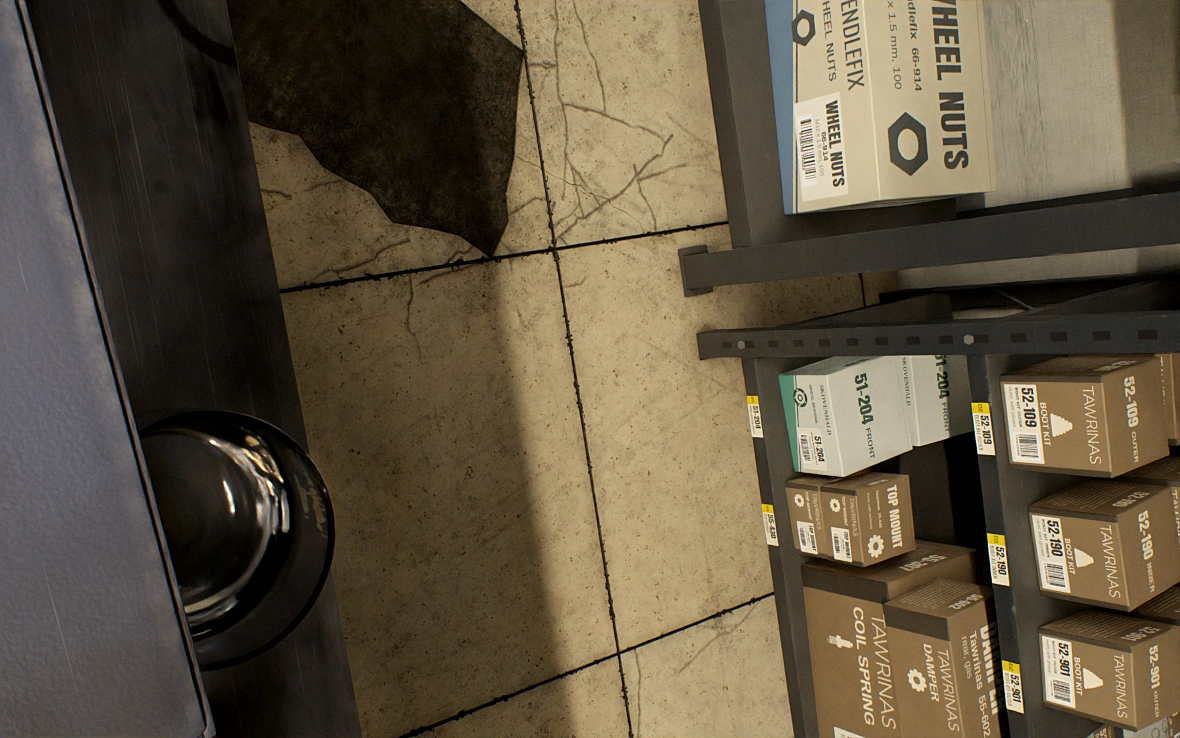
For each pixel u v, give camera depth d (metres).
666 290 1.732
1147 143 1.590
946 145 1.559
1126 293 1.481
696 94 1.757
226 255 0.481
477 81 1.558
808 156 1.586
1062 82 1.678
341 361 1.456
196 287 0.475
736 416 1.810
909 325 1.412
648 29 1.706
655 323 1.722
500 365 1.580
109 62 0.455
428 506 1.525
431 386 1.524
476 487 1.563
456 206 1.544
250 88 1.392
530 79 1.599
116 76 0.457
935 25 1.543
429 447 1.524
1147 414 1.283
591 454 1.663
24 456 0.219
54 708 0.222
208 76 0.476
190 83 0.472
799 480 1.698
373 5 1.476
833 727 1.719
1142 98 1.584
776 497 1.697
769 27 1.614
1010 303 1.806
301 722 0.502
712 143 1.775
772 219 1.631
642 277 1.707
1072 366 1.322
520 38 1.589
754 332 1.651
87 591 0.225
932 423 1.731
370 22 1.474
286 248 1.415
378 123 1.482
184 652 0.236
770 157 1.627
